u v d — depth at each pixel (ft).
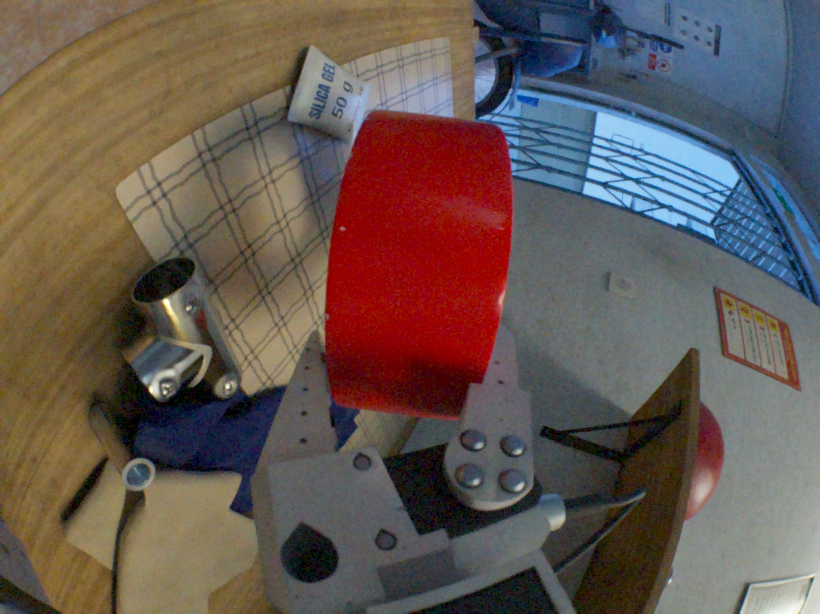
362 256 0.302
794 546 0.779
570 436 2.030
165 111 0.366
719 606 0.871
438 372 0.339
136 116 0.326
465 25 1.049
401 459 0.269
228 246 0.577
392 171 0.308
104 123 0.284
